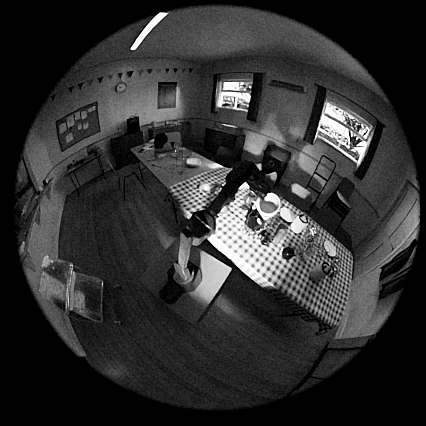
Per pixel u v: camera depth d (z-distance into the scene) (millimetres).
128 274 1091
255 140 2869
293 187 1446
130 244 1368
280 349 603
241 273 1318
